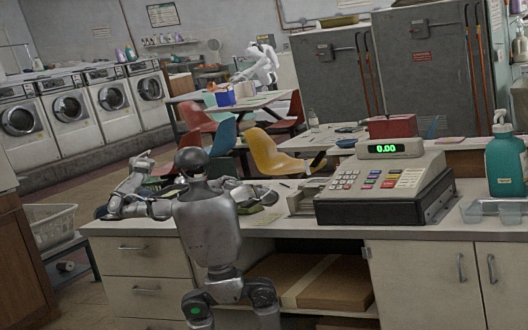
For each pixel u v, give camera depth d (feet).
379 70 20.559
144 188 20.455
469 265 7.523
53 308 13.259
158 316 9.657
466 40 19.282
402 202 7.626
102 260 9.664
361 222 7.915
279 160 17.943
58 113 26.392
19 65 47.711
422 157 8.314
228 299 8.162
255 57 29.257
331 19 22.406
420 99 20.366
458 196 8.517
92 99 27.996
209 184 8.758
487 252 7.384
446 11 19.203
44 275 13.096
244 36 42.485
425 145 9.264
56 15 47.289
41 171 25.176
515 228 7.219
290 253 10.399
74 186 24.948
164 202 7.834
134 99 30.195
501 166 8.033
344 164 8.581
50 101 26.252
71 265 15.032
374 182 8.007
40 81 25.848
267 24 41.598
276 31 41.540
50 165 25.686
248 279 8.359
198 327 8.393
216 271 8.092
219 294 8.119
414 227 7.661
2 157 12.512
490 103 19.671
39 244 13.939
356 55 20.805
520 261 7.280
